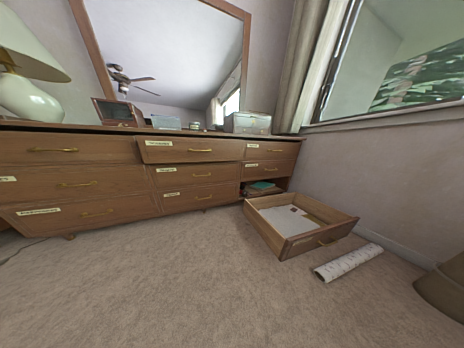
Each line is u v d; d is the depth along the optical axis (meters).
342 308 0.381
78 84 0.660
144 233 0.687
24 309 0.366
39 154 0.421
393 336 0.326
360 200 0.678
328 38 0.666
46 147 0.420
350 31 0.684
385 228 0.604
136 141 0.514
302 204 0.949
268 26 0.866
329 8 0.607
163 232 0.698
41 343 0.305
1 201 0.437
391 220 0.581
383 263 0.532
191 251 0.576
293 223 0.667
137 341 0.310
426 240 0.500
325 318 0.358
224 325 0.340
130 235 0.671
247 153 0.751
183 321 0.347
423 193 0.491
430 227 0.487
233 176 0.790
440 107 0.420
